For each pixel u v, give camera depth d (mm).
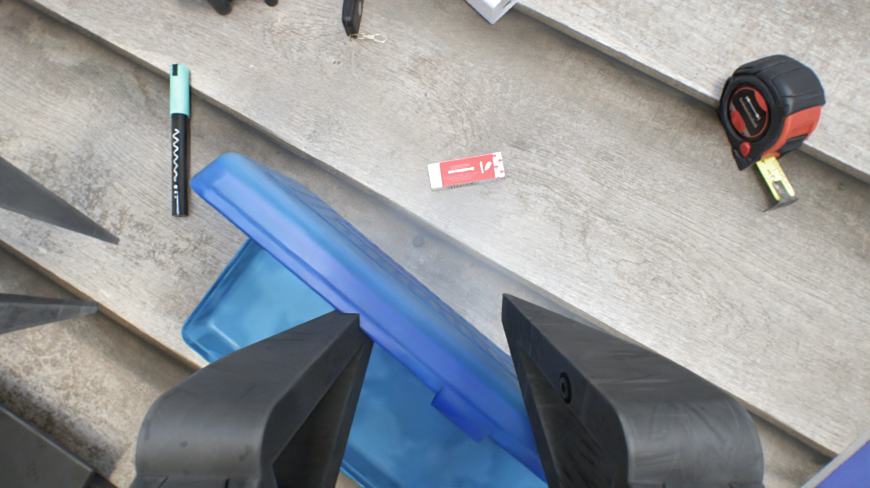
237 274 217
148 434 69
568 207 396
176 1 442
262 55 430
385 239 401
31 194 88
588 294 386
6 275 416
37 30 446
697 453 66
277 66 427
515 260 393
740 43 406
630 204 393
